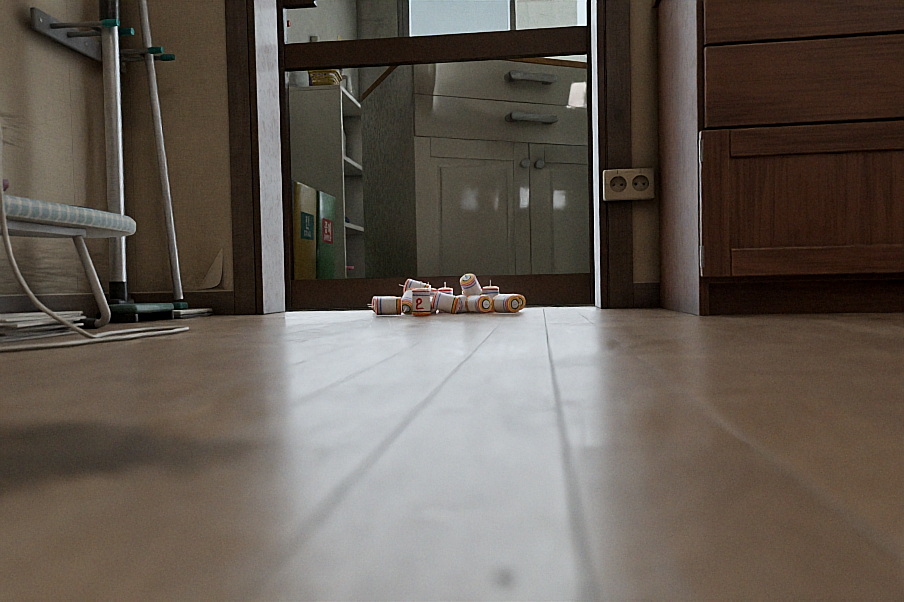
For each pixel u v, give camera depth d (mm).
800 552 179
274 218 1982
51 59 1654
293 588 163
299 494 237
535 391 450
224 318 1687
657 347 728
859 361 575
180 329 1167
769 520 203
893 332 861
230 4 1883
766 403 391
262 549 188
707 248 1316
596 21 1775
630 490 233
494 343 818
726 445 294
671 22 1568
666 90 1638
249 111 1885
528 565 173
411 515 213
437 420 360
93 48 1757
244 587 164
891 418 344
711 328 993
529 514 211
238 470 270
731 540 188
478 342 837
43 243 1613
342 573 171
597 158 1802
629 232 1781
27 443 324
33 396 477
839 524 199
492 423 350
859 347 688
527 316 1464
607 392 440
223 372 589
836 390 431
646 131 1777
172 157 1920
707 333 903
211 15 1897
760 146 1301
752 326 1018
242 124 1888
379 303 1620
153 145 1925
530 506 219
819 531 193
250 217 1892
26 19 1578
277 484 249
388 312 1625
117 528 208
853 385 450
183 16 1906
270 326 1288
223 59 1897
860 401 392
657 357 634
